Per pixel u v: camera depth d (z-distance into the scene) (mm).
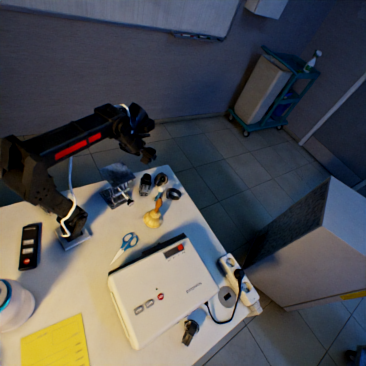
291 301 1498
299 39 2628
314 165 3004
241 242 1862
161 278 669
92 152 1960
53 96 1647
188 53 1969
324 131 2910
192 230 919
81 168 1822
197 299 664
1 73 1374
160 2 1510
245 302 785
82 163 1856
